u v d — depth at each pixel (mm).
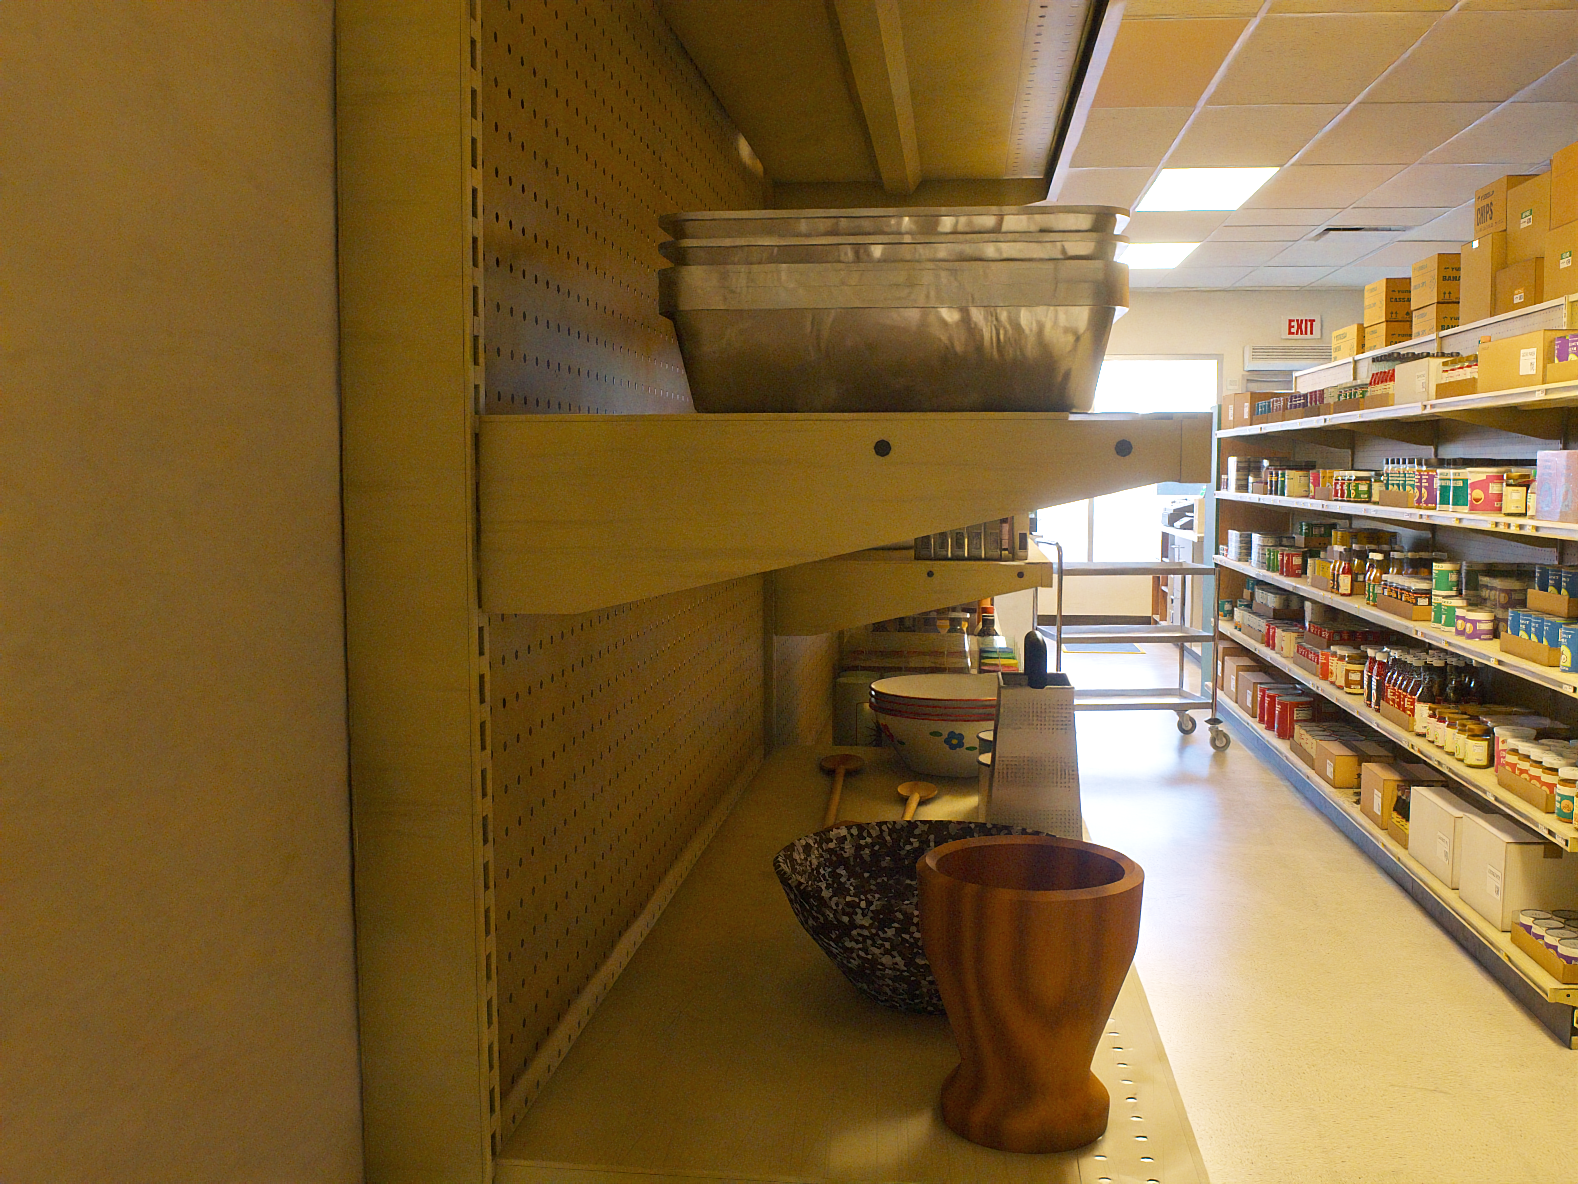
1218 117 6054
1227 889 4616
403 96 733
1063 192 7756
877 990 996
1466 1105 3011
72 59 517
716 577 749
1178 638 6827
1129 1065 915
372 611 758
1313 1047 3337
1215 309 12000
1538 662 3533
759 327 811
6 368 485
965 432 728
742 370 819
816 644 2698
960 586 1951
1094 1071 906
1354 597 5393
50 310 508
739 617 1751
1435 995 3657
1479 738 3996
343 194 741
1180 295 12023
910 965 954
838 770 1741
